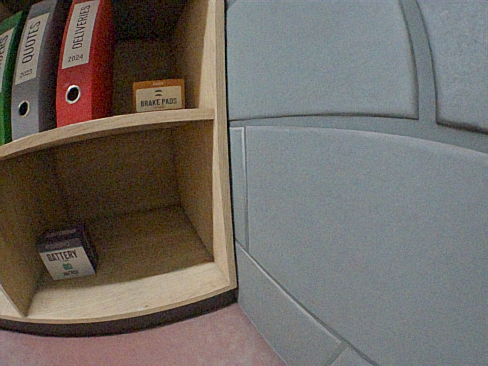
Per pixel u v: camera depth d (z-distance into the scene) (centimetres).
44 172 42.9
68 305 23.7
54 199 48.6
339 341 14.8
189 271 42.8
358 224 12.9
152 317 34.0
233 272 38.3
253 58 21.2
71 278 32.1
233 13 22.9
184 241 55.8
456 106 5.2
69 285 29.5
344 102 12.3
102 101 32.4
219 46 25.7
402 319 8.6
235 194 32.9
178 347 29.7
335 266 15.3
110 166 66.2
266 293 28.6
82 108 23.4
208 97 30.8
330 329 16.3
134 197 74.2
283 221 21.7
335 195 14.7
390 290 10.1
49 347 14.8
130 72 60.5
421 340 6.4
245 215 31.1
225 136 30.4
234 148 30.3
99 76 27.8
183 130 53.8
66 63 19.0
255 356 28.5
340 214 14.4
